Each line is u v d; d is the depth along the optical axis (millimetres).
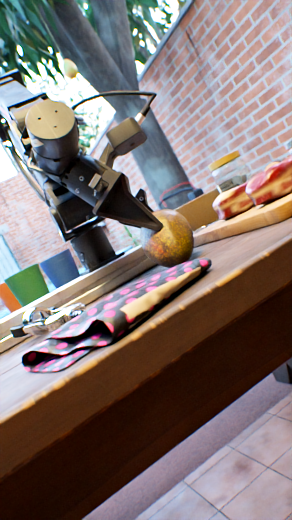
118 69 3371
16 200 9187
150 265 736
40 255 9222
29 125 544
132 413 377
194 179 4230
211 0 3004
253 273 356
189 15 3247
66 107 557
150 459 378
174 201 3474
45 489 346
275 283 362
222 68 3220
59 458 352
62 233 733
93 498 357
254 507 1217
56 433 288
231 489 1336
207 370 407
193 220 1078
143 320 347
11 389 348
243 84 3121
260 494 1253
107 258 742
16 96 697
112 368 306
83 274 766
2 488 335
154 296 352
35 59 3257
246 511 1217
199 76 3472
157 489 1538
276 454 1388
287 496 1194
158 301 353
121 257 721
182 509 1362
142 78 4160
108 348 314
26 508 339
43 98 664
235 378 416
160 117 4217
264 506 1201
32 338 624
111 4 3368
